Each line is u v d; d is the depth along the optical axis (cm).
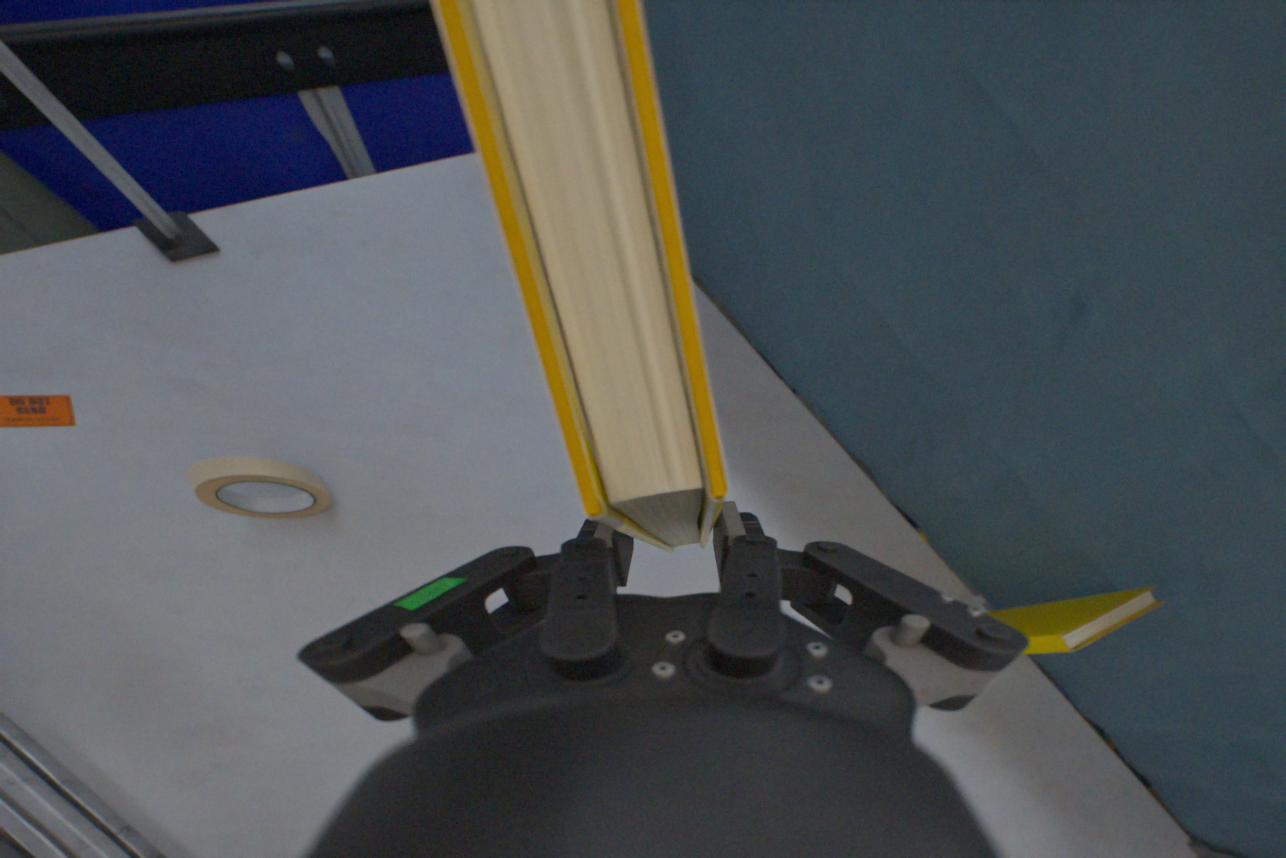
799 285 55.3
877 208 43.7
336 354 54.6
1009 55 31.6
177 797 46.4
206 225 53.1
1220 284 31.9
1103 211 33.7
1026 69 31.6
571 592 8.2
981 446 53.0
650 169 6.3
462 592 9.1
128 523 48.1
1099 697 68.0
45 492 46.9
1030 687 71.1
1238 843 68.4
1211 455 38.8
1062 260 37.2
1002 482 54.9
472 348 58.2
